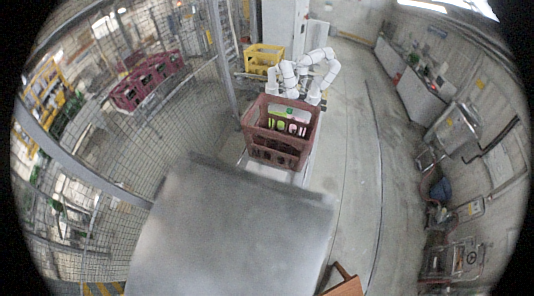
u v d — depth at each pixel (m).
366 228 1.311
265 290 0.291
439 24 0.896
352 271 1.071
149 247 0.323
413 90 2.036
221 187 0.454
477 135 0.562
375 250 1.159
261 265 0.332
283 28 1.459
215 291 0.279
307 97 1.299
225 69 1.237
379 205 1.438
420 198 1.410
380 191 1.532
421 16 1.385
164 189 0.441
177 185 0.452
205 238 0.366
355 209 1.440
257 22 1.428
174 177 0.467
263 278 0.311
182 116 2.223
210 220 0.397
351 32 4.760
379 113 2.303
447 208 1.129
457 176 1.073
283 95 1.020
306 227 0.390
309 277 0.309
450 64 1.088
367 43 4.838
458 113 0.822
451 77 1.159
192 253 0.337
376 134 2.021
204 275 0.304
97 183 0.373
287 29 1.457
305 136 1.102
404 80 2.371
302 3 1.339
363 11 3.636
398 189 1.523
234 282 0.301
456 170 1.120
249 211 0.416
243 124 0.762
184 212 0.404
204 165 0.508
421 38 1.830
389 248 1.138
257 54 1.326
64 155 0.179
